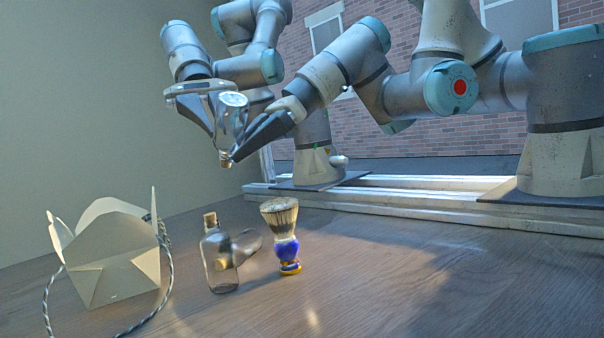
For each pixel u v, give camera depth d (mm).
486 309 354
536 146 513
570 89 474
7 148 793
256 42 710
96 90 899
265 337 370
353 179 864
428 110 455
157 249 526
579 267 401
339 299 419
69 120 864
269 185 992
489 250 477
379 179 829
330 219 730
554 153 492
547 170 496
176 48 622
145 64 972
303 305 419
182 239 768
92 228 480
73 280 488
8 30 794
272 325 389
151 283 534
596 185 469
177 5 1026
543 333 309
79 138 877
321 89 503
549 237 485
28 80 815
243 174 1159
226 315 426
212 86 582
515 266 426
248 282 505
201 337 390
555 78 480
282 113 460
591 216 457
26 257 813
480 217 560
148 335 413
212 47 1092
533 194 517
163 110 1001
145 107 972
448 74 426
